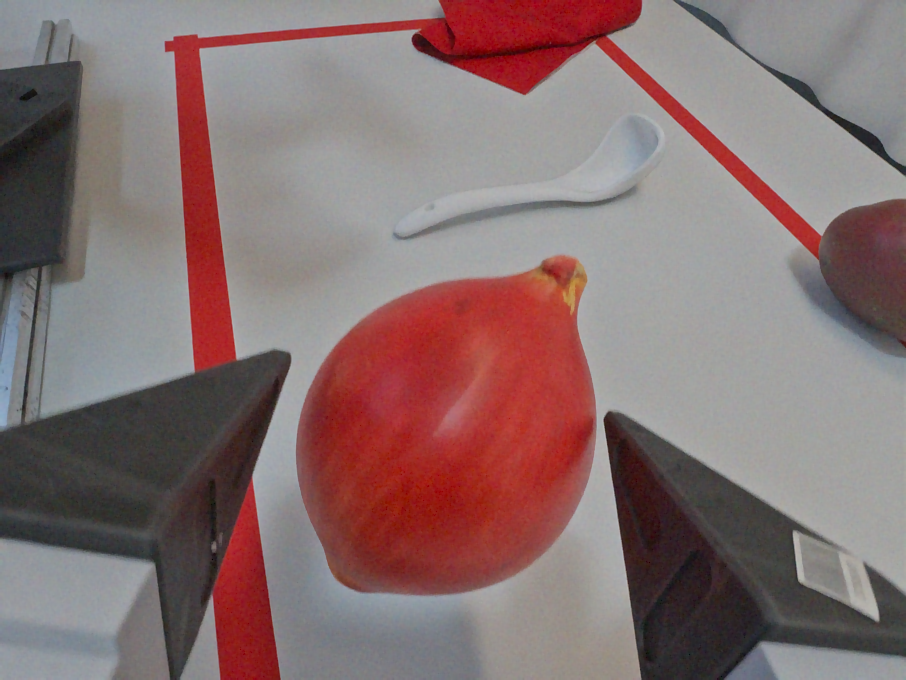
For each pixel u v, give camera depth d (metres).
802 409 0.268
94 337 0.262
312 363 0.262
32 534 0.053
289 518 0.217
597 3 0.485
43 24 0.407
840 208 0.372
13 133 0.298
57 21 0.452
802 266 0.332
